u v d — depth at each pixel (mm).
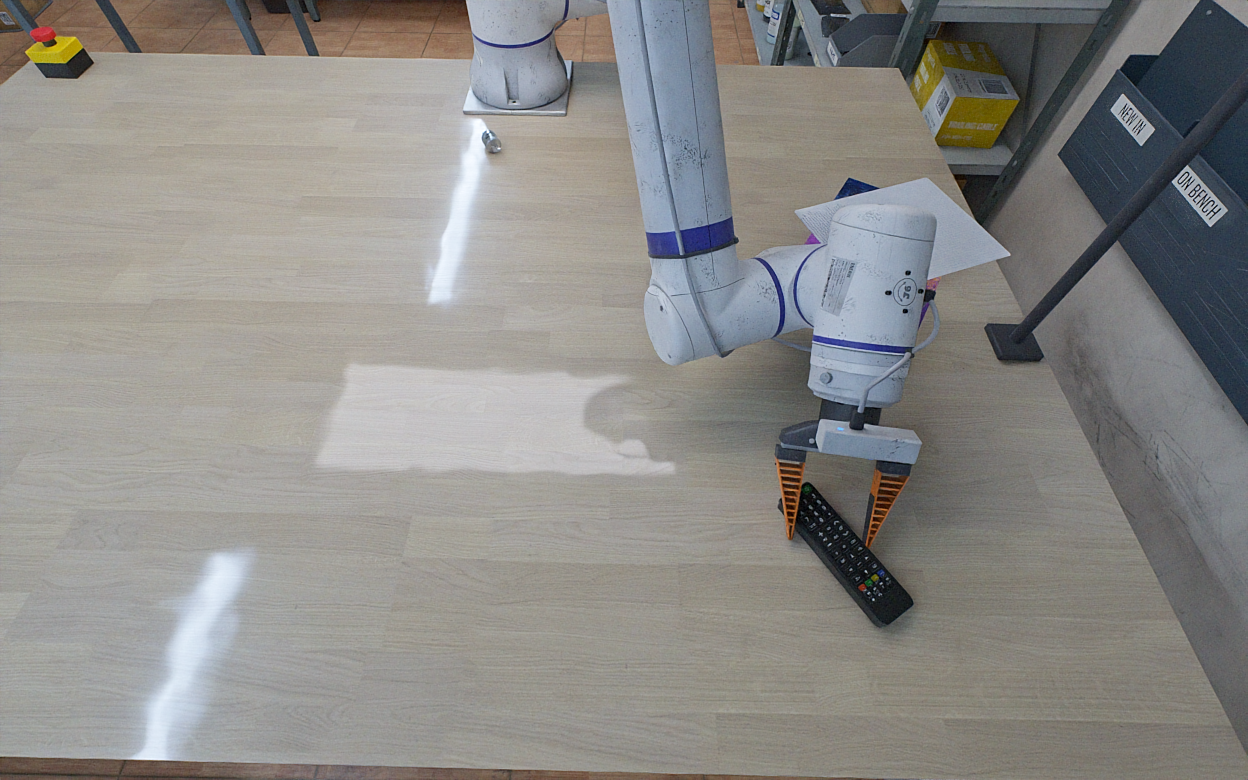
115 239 942
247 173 1044
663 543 661
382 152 1084
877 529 638
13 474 703
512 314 857
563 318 854
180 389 776
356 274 901
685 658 593
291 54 2882
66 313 850
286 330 836
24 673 579
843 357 581
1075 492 702
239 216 977
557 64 1150
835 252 587
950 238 960
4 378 783
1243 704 1004
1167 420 1152
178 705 565
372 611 616
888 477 639
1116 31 1290
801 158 1085
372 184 1029
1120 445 1259
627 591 630
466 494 693
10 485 695
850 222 571
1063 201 1434
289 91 1202
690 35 546
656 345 699
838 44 1866
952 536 669
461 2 3229
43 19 3069
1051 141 1478
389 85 1219
